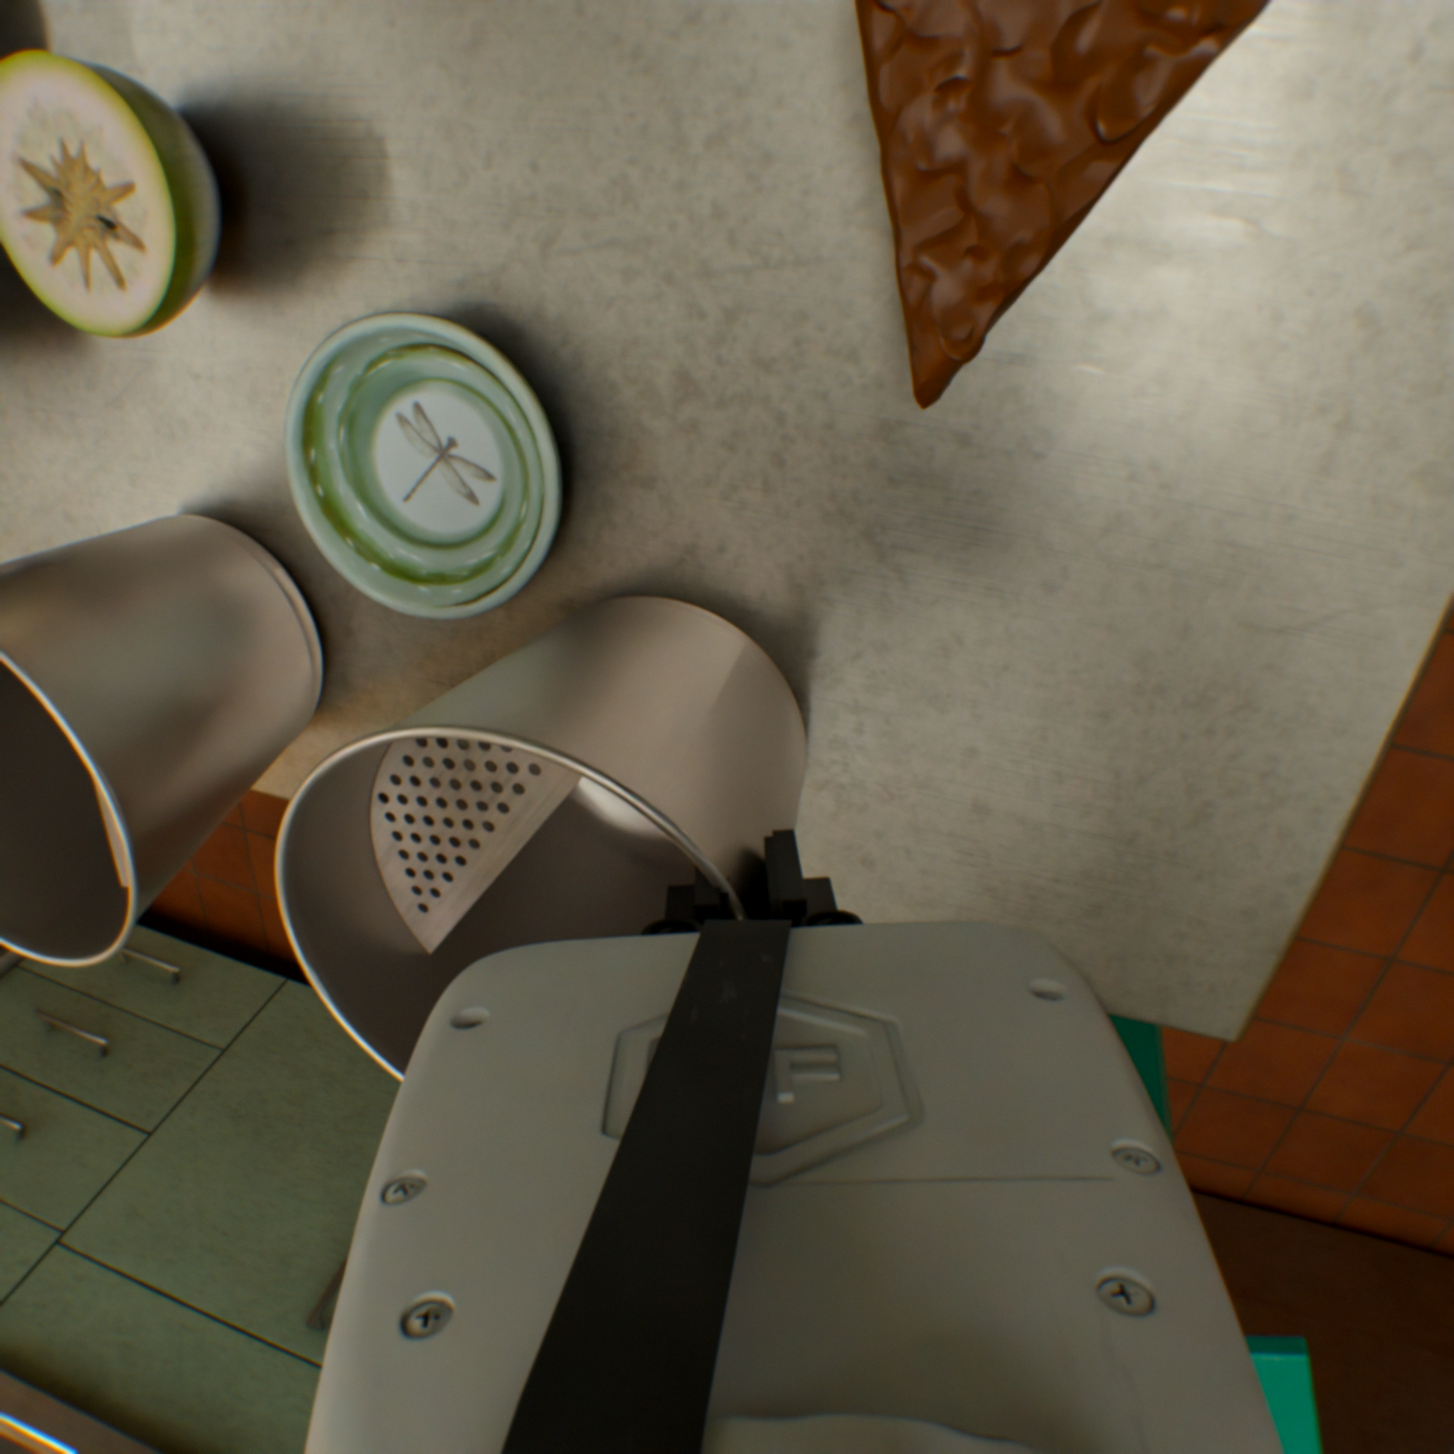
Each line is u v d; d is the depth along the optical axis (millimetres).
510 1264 97
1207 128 216
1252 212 221
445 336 277
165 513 370
